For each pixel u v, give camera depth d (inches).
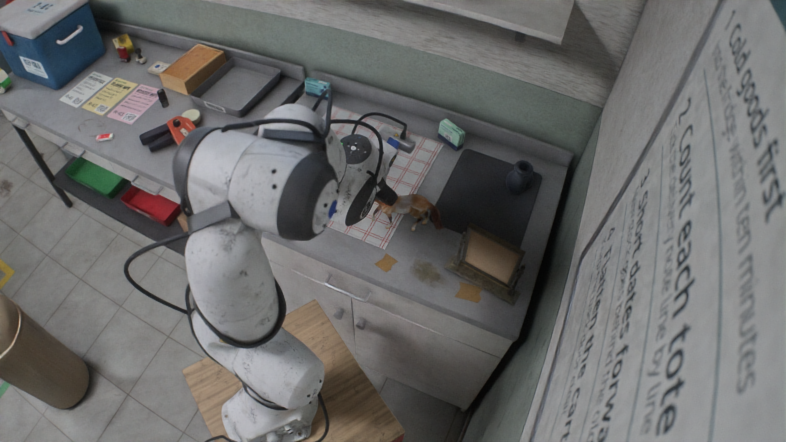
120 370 74.92
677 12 26.28
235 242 20.79
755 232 9.74
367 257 50.21
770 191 9.50
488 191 56.47
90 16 67.58
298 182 20.11
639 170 24.20
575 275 31.87
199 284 20.81
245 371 27.41
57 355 63.40
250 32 66.95
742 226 10.55
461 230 52.76
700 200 14.14
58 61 65.15
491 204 55.24
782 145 9.39
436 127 63.22
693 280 12.68
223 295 21.04
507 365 54.05
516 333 45.32
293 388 26.65
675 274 14.31
